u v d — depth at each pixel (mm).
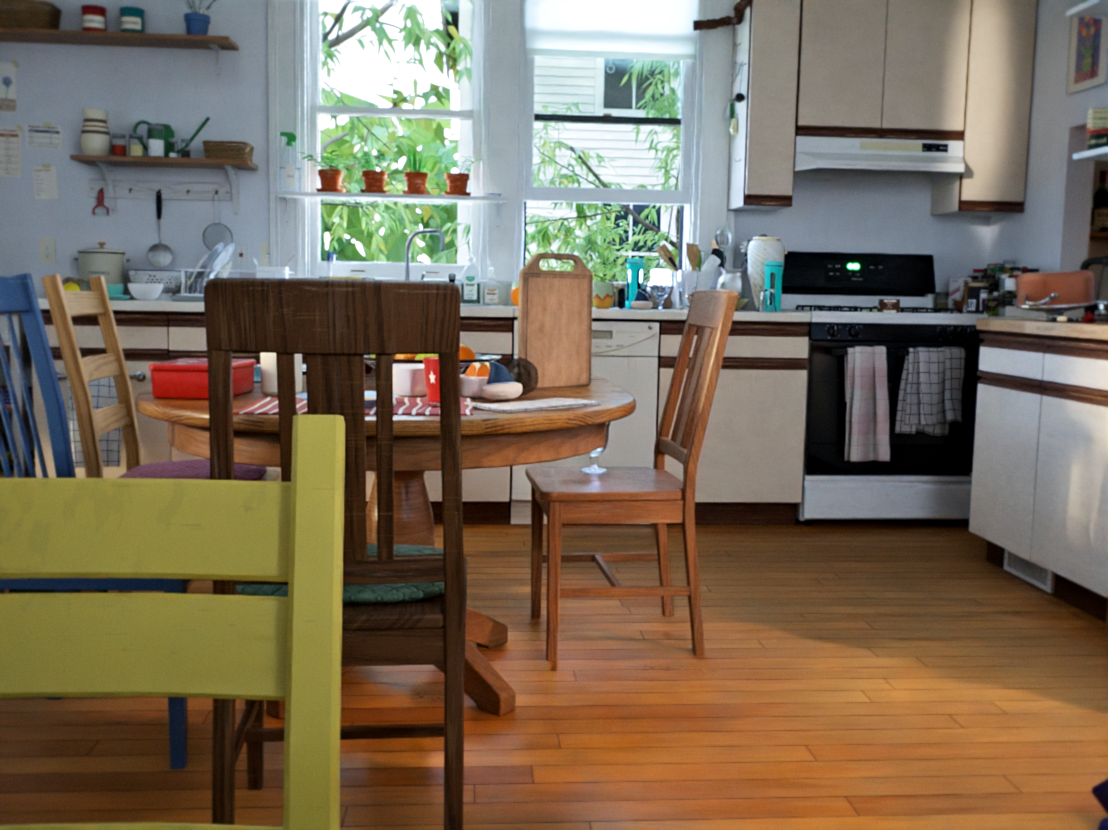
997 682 2870
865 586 3794
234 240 5015
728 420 4628
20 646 691
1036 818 2122
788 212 5204
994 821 2107
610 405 2329
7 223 4928
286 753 675
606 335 4577
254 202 5004
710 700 2704
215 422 1672
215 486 718
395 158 4960
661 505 2968
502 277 5113
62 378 4391
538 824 2060
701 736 2484
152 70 4906
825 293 5196
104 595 703
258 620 699
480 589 3663
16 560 702
